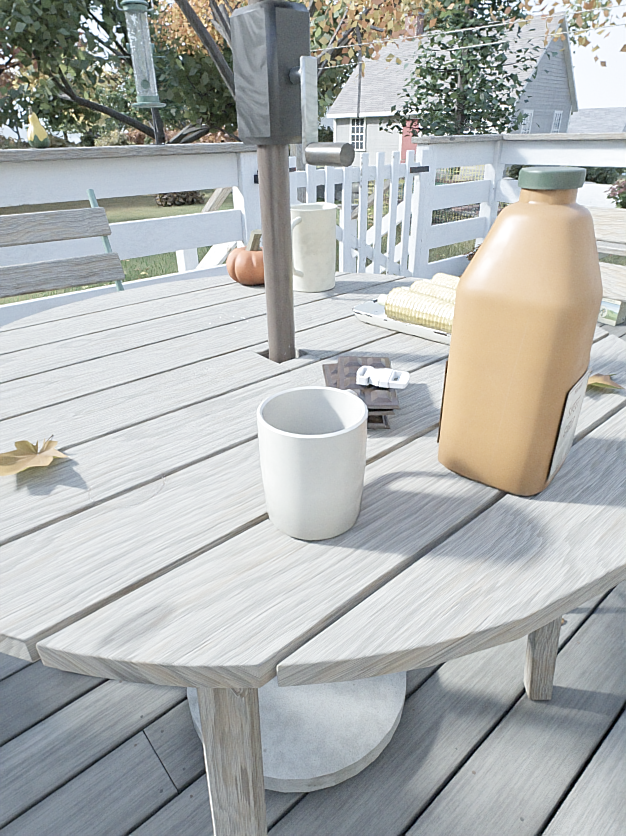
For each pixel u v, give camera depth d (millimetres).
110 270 1417
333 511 387
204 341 797
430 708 1029
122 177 2026
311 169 2526
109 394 639
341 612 350
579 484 460
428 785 908
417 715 1017
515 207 384
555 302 366
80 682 1092
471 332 412
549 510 430
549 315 370
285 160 623
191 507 442
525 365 394
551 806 876
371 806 881
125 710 1037
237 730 437
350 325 851
